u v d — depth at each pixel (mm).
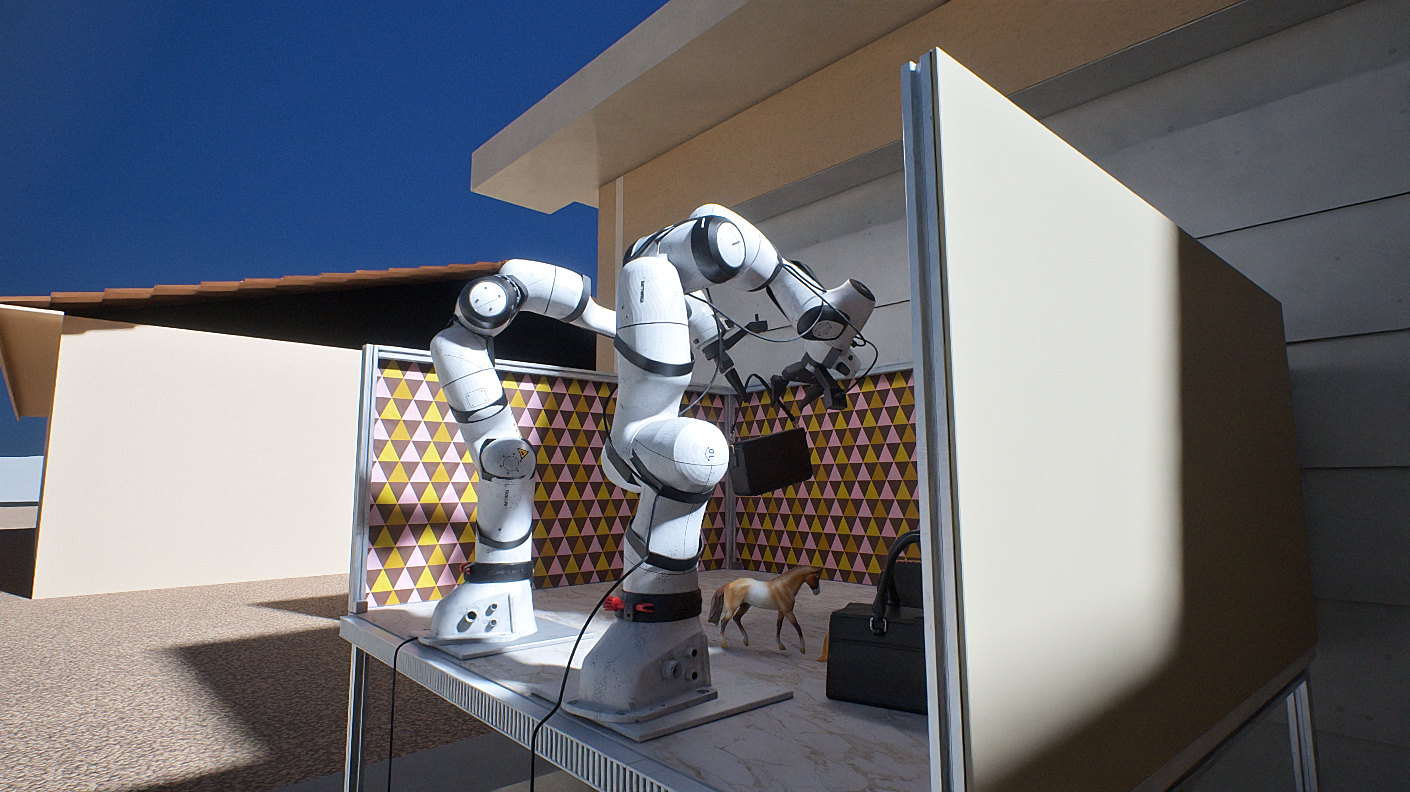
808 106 2518
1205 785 1574
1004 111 650
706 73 2506
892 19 2219
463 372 1392
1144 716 730
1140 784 721
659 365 1006
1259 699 1044
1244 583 1030
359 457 1741
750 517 2492
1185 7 1676
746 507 2511
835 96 2431
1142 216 885
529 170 3272
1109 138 1958
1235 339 1135
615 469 1064
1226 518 1001
